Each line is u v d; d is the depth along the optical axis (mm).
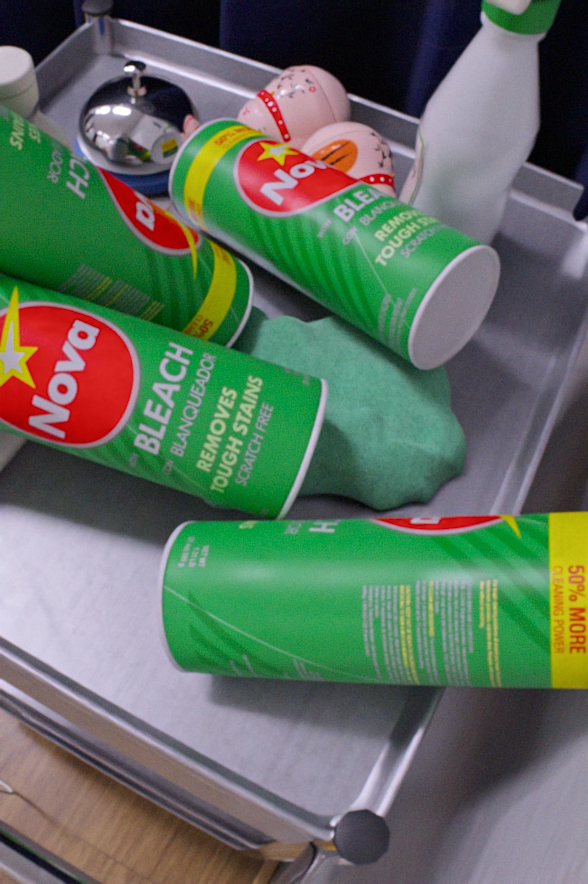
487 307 403
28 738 1129
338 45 607
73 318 343
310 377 354
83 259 361
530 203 511
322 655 304
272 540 324
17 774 1104
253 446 332
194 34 673
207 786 367
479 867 334
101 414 335
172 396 333
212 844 1053
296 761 352
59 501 417
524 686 285
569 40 530
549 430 402
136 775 726
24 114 382
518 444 426
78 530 409
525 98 360
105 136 492
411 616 287
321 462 397
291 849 444
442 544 294
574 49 536
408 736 345
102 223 359
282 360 418
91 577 396
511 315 468
